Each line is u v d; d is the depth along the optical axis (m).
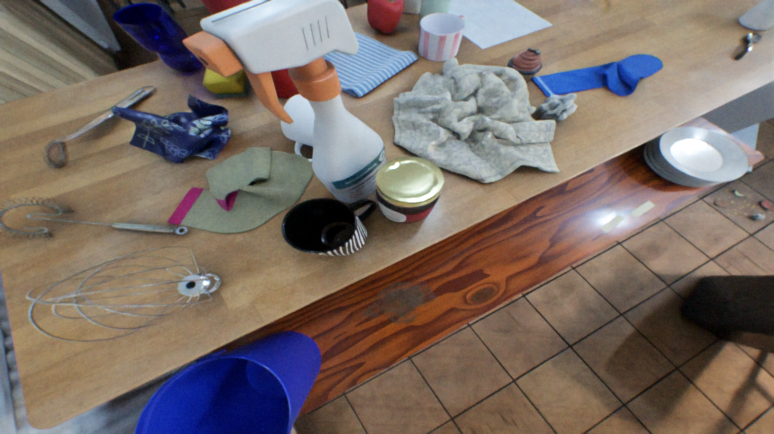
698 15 0.534
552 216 0.645
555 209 0.653
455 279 0.582
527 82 0.448
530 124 0.375
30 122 0.413
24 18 0.954
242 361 0.498
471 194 0.365
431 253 0.606
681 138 0.681
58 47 1.018
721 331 0.875
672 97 0.441
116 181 0.371
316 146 0.222
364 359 0.518
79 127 0.410
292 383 0.358
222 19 0.104
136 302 0.305
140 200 0.359
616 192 0.673
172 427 0.350
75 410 0.264
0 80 0.683
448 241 0.618
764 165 1.237
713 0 0.556
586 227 0.634
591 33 0.509
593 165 0.385
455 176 0.377
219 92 0.423
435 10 0.465
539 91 0.446
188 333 0.292
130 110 0.311
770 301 0.772
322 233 0.332
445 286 0.576
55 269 0.320
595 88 0.449
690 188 0.679
